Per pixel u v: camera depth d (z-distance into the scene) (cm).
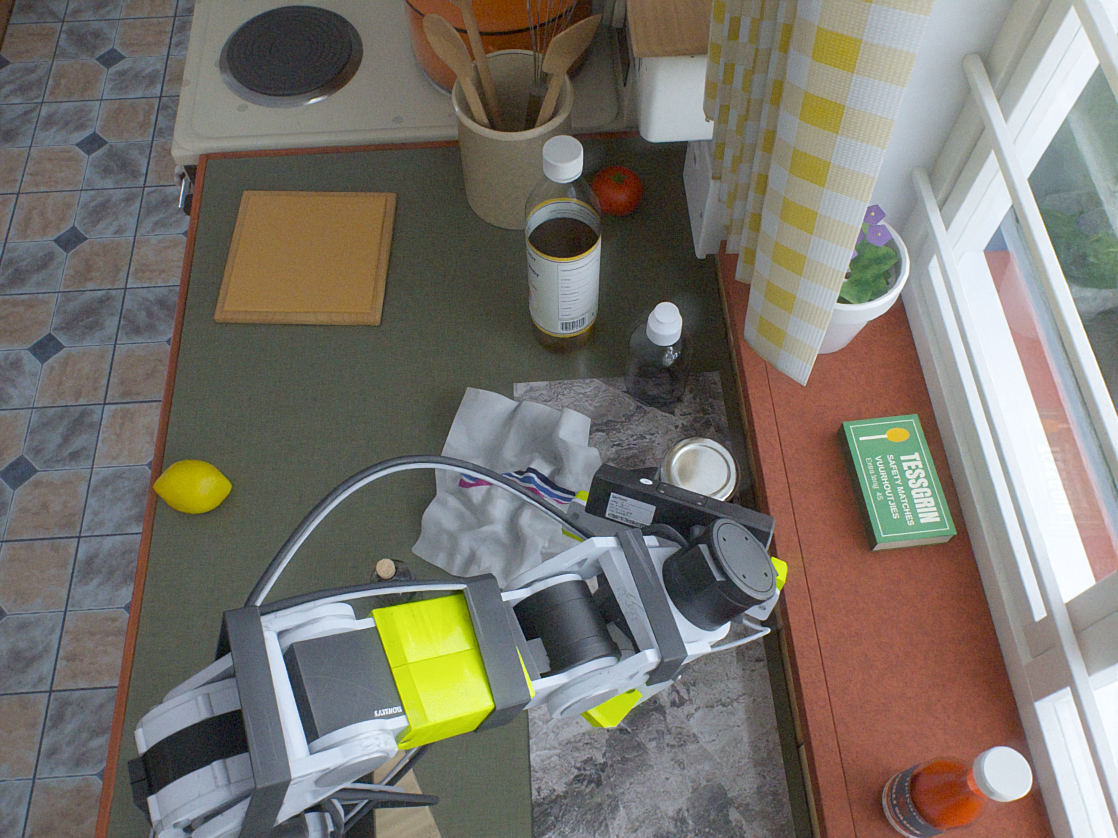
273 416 99.1
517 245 109.1
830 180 47.5
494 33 108.7
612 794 81.2
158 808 46.8
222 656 50.4
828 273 52.6
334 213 109.9
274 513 94.0
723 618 58.5
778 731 83.6
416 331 103.8
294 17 126.3
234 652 45.0
